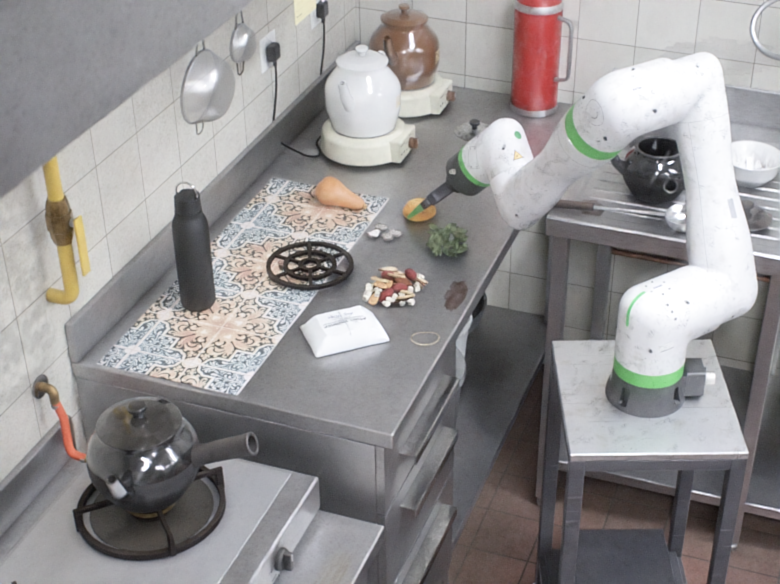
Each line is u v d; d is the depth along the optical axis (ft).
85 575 7.232
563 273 10.208
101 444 7.231
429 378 8.396
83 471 7.937
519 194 8.823
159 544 7.424
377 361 8.465
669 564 9.556
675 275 8.279
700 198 8.271
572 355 8.957
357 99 10.314
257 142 10.329
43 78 3.467
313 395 8.162
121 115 8.433
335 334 8.514
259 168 10.450
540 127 11.284
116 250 8.696
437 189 9.586
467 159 9.270
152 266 9.082
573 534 8.476
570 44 11.028
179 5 4.075
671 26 11.044
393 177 10.504
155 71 4.012
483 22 11.563
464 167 9.306
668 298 8.101
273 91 10.568
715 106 8.091
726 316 8.380
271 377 8.307
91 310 8.424
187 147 9.363
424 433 8.435
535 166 8.627
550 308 10.422
